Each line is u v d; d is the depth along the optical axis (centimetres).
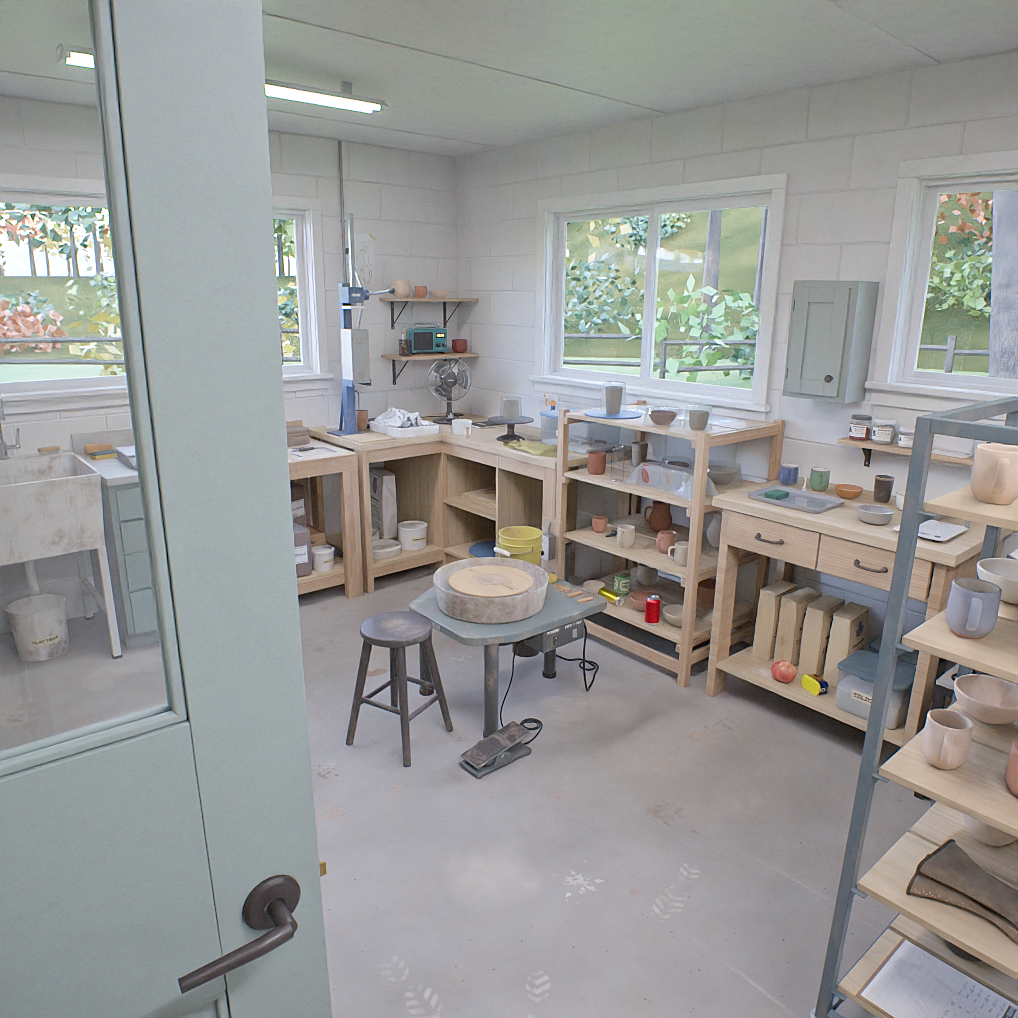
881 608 311.8
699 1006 175.3
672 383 380.2
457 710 303.3
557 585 317.6
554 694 316.6
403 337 456.8
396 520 462.7
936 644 131.3
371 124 380.8
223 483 69.9
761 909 204.4
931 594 239.7
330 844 227.4
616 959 188.4
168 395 65.2
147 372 63.9
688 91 310.7
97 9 55.8
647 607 334.8
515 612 280.4
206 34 60.5
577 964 186.8
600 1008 174.8
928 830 163.9
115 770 69.4
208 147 62.7
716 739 285.1
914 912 141.3
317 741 280.4
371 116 363.3
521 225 436.1
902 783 138.5
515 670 336.5
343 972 183.4
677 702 311.3
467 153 458.4
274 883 82.2
